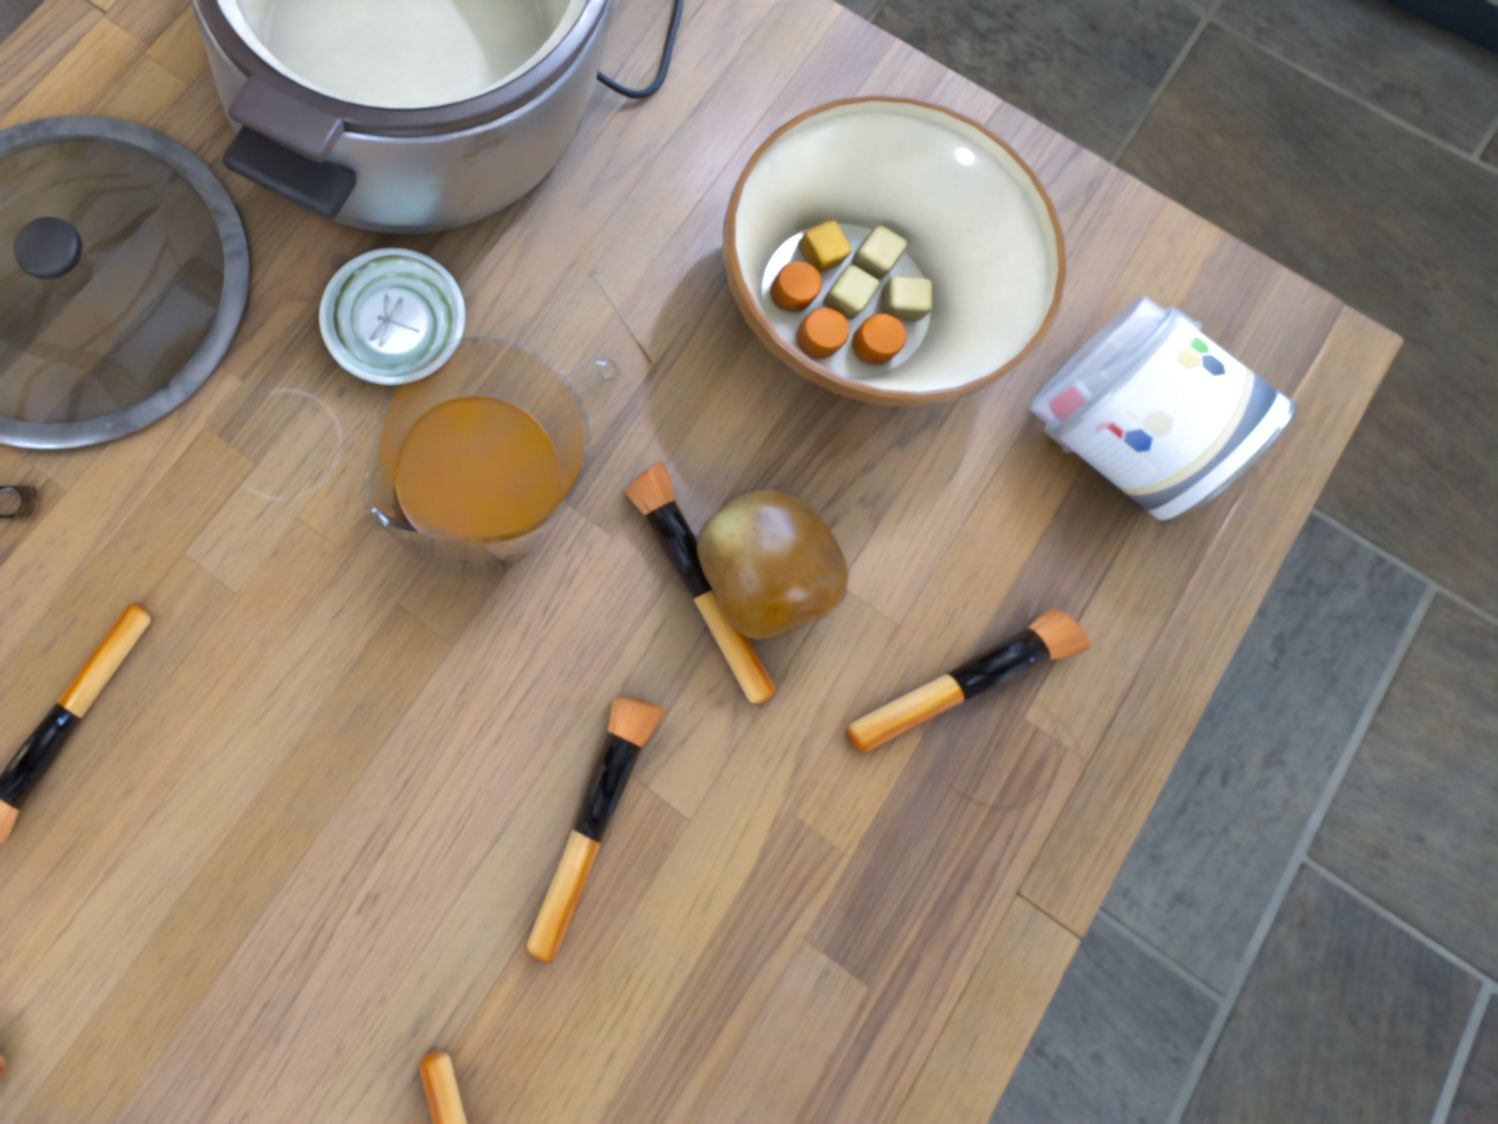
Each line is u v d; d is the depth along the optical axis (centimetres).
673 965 73.4
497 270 87.0
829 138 81.8
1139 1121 152.2
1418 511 175.8
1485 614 171.9
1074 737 77.6
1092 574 80.8
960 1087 71.6
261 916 74.0
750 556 72.8
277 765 76.6
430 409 76.8
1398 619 171.1
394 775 76.4
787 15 93.6
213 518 81.3
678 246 87.7
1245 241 188.4
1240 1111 152.8
